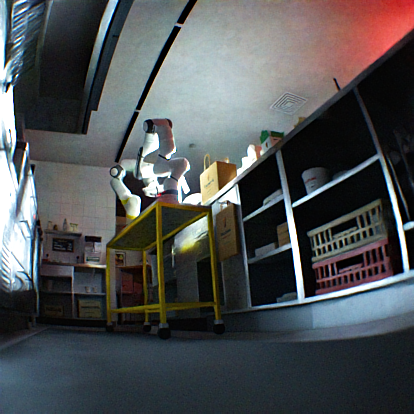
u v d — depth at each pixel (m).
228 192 1.940
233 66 3.357
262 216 1.691
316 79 3.573
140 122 4.256
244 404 0.289
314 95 3.886
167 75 3.426
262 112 4.238
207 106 4.048
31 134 4.131
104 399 0.310
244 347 0.918
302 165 1.525
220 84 3.647
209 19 2.676
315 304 1.242
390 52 0.838
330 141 1.444
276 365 0.519
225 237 1.859
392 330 0.566
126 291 7.248
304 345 0.741
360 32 2.680
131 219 2.670
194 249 2.337
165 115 4.161
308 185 1.343
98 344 1.176
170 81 3.530
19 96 2.498
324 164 1.612
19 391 0.245
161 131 2.097
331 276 1.146
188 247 2.474
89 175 5.207
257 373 0.472
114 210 5.186
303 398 0.272
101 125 4.212
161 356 0.811
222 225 1.909
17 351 0.588
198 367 0.594
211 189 2.161
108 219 5.084
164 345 1.181
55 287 4.274
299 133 1.369
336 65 3.297
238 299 1.712
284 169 1.456
